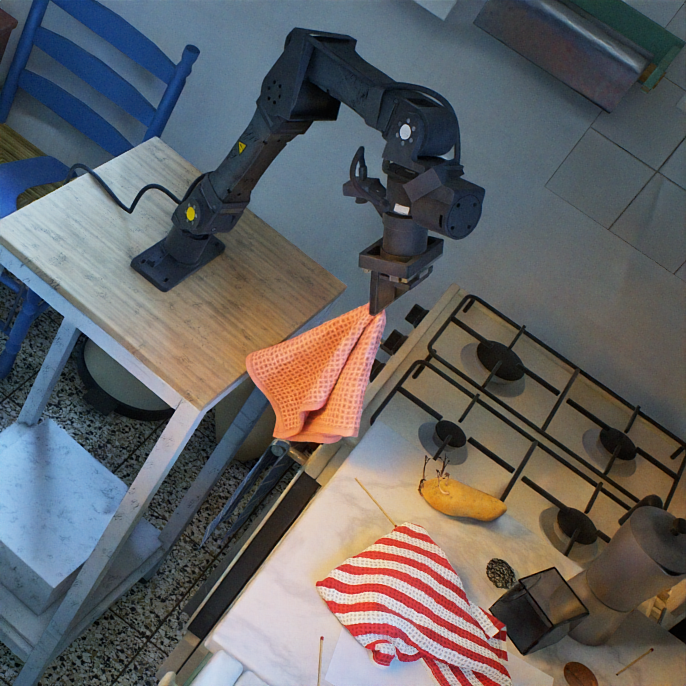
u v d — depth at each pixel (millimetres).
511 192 2687
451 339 2345
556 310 2765
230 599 2414
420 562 1759
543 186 2644
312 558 1760
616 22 2397
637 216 2567
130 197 2162
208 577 2645
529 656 1780
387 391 2187
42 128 3256
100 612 2580
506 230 2735
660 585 1716
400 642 1674
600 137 2527
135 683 2666
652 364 2711
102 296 1978
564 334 2783
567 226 2659
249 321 2059
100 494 2621
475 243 2788
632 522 1721
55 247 2014
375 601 1692
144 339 1947
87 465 2660
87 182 2148
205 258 2108
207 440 3194
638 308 2666
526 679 1749
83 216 2087
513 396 2296
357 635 1677
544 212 2671
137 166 2225
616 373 2764
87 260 2020
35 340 3214
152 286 2033
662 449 2348
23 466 2600
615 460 2259
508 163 2659
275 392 1932
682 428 2747
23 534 2490
